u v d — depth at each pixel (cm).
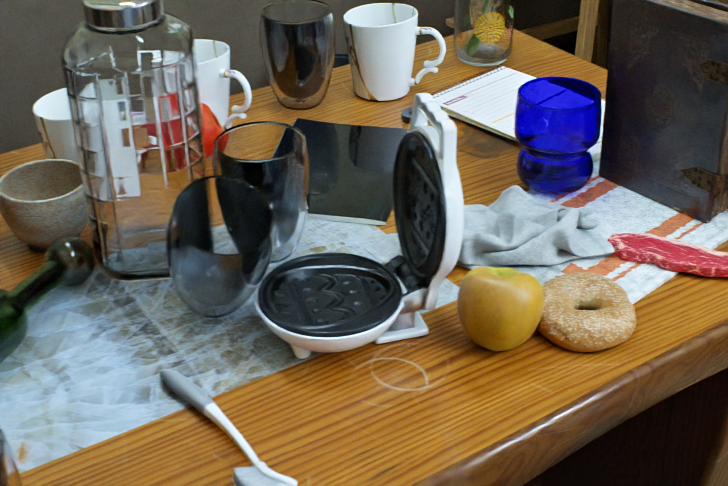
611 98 113.6
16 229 106.5
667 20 105.0
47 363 93.8
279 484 78.7
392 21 139.5
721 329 96.1
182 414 87.9
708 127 105.6
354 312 93.0
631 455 130.9
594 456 137.2
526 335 91.5
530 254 102.6
